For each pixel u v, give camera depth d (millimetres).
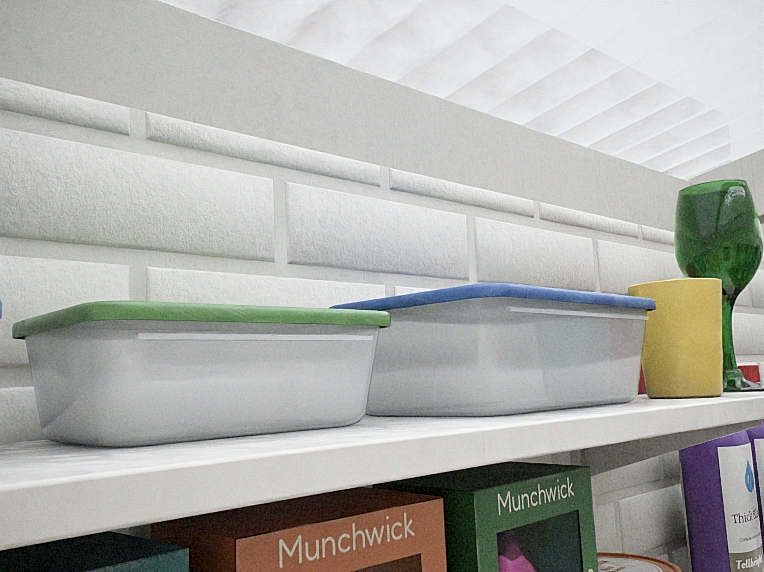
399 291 637
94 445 349
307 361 563
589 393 667
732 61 896
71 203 453
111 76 489
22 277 429
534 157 817
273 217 557
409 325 640
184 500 246
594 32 778
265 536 380
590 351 670
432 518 459
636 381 737
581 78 872
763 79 948
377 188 638
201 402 496
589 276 852
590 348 670
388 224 638
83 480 225
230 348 516
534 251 783
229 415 509
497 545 542
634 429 450
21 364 423
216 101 542
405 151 675
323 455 287
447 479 546
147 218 485
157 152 499
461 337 685
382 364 617
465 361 689
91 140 469
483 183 749
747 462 855
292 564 388
